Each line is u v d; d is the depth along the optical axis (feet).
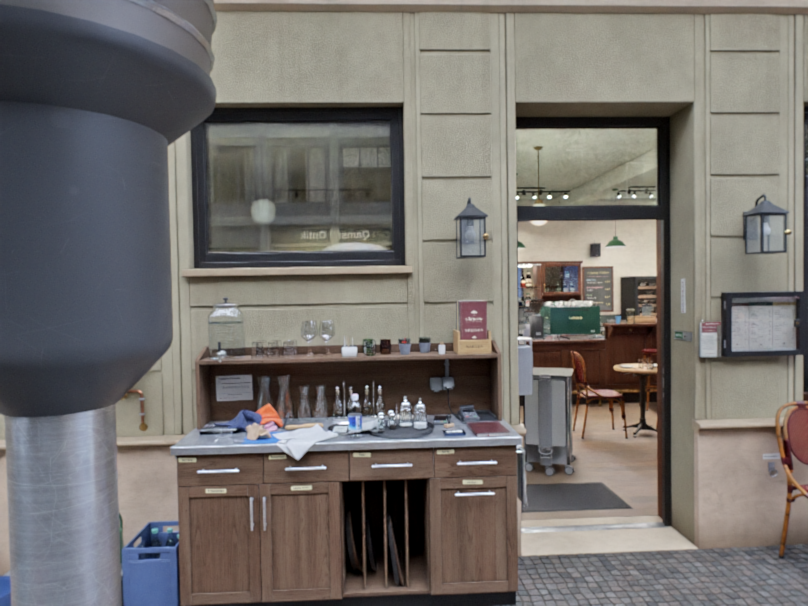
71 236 1.145
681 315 12.470
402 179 11.854
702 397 12.034
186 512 9.453
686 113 12.123
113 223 1.200
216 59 11.333
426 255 11.625
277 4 11.275
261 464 9.491
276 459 9.501
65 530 1.263
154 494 11.406
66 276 1.141
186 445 9.455
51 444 1.249
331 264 11.833
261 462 9.490
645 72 11.753
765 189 11.928
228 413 11.226
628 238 34.528
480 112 11.600
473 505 9.705
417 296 11.688
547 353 26.557
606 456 18.473
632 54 11.730
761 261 11.966
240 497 9.512
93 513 1.303
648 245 34.599
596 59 11.698
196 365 10.498
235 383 11.214
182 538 9.461
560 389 16.416
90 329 1.167
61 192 1.134
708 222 11.906
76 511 1.275
